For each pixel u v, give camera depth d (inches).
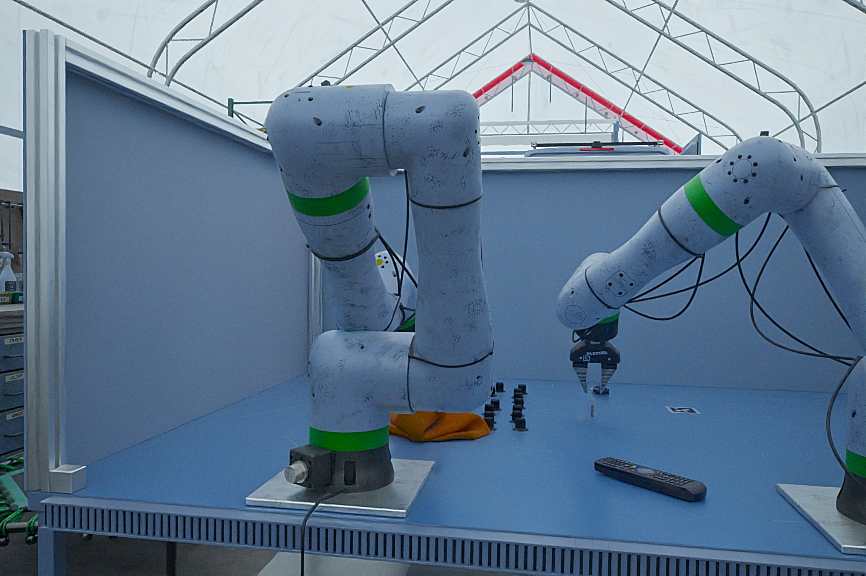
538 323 86.70
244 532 38.09
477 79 739.77
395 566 77.36
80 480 42.12
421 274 37.99
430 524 37.40
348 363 41.05
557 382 85.10
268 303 77.48
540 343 86.72
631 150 301.60
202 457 49.63
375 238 40.90
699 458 51.30
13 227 260.60
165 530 38.91
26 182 41.28
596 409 68.88
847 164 78.44
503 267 87.29
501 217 87.16
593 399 74.20
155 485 43.19
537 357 86.84
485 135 757.49
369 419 41.59
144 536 39.13
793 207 45.46
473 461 49.62
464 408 41.21
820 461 50.96
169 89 53.82
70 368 45.42
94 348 47.79
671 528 37.22
